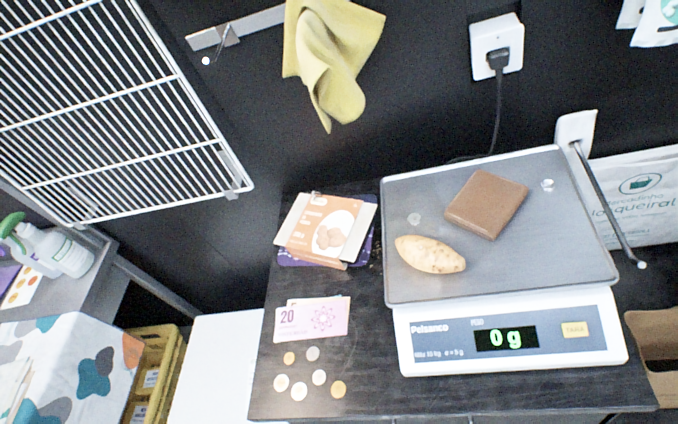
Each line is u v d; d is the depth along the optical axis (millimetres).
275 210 1018
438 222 649
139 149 859
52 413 894
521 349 538
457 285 574
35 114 749
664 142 775
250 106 734
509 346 542
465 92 696
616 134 762
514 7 597
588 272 527
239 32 617
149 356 1575
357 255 734
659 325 741
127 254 1221
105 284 1135
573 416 654
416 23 601
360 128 769
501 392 554
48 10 622
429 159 830
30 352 963
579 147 728
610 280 510
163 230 1108
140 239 1149
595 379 529
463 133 771
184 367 1234
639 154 780
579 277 527
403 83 686
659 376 649
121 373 1084
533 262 559
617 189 847
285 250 833
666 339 796
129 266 1202
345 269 760
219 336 1262
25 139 845
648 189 847
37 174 935
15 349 985
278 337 715
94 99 756
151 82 722
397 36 619
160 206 919
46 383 893
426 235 642
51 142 850
